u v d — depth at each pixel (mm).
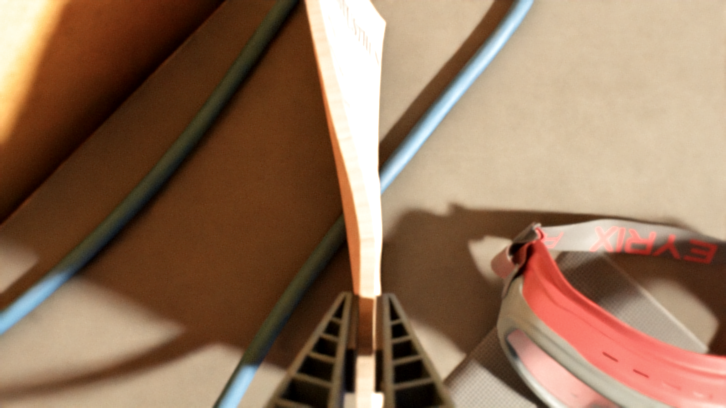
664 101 318
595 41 323
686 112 318
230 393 258
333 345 127
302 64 318
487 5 325
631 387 227
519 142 313
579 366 231
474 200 308
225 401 255
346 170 157
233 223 304
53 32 253
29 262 299
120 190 306
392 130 313
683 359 229
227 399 256
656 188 311
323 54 162
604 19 325
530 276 256
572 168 312
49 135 305
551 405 281
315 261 292
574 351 231
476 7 324
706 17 326
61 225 302
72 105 302
